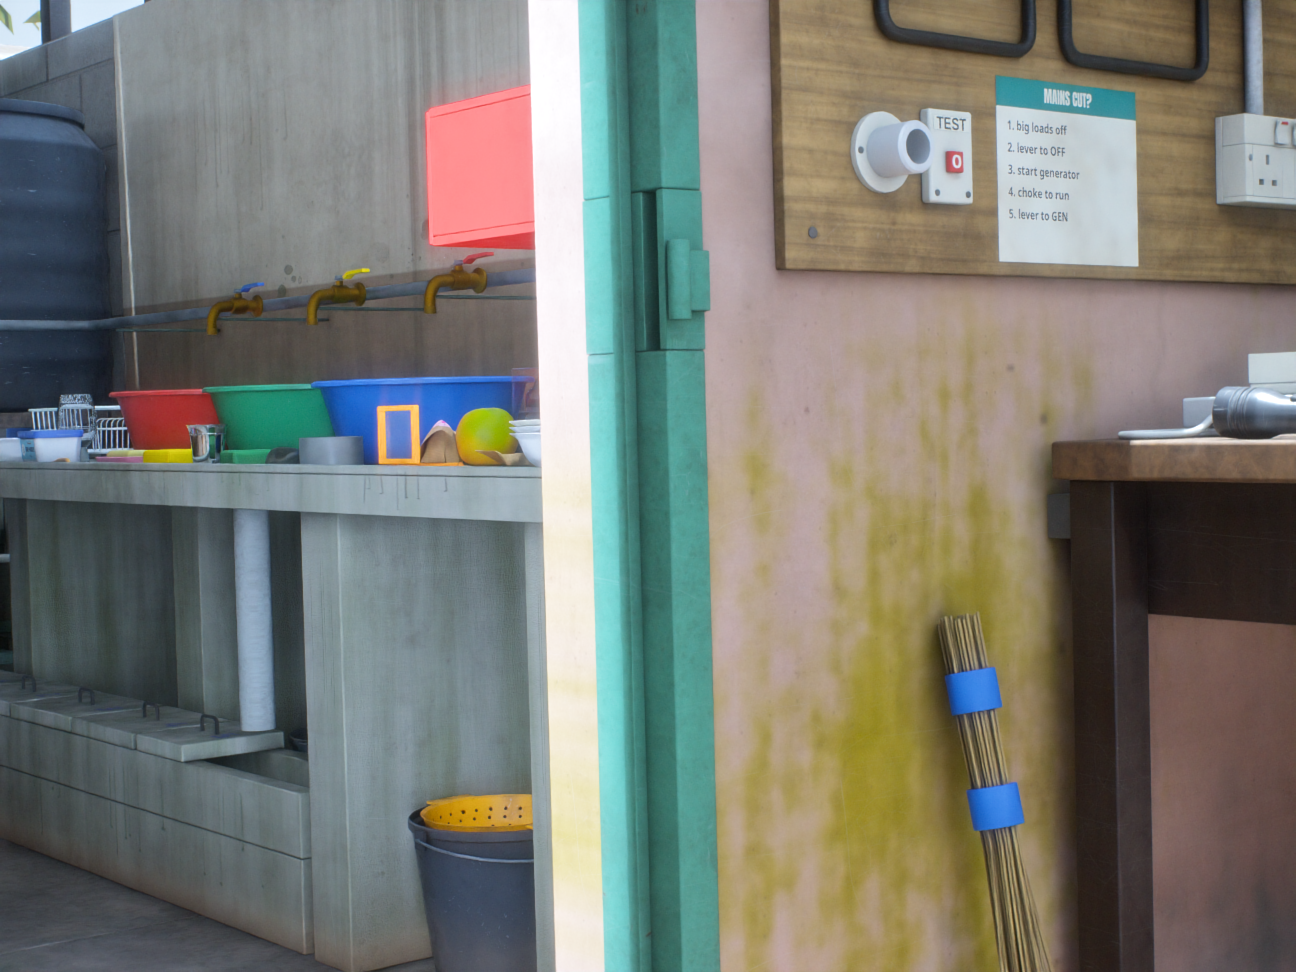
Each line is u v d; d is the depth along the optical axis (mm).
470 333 4246
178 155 5247
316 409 3768
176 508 4167
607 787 1652
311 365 4764
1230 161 1989
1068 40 1839
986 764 1725
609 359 1625
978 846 1811
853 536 1706
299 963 3286
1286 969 2120
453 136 2014
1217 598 1778
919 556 1758
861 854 1716
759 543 1638
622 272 1590
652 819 1608
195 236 5193
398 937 3257
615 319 1598
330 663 3214
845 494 1700
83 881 3913
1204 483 1784
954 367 1784
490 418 3123
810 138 1651
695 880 1593
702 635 1595
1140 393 1953
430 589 3289
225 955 3347
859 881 1715
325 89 4661
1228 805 2052
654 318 1595
